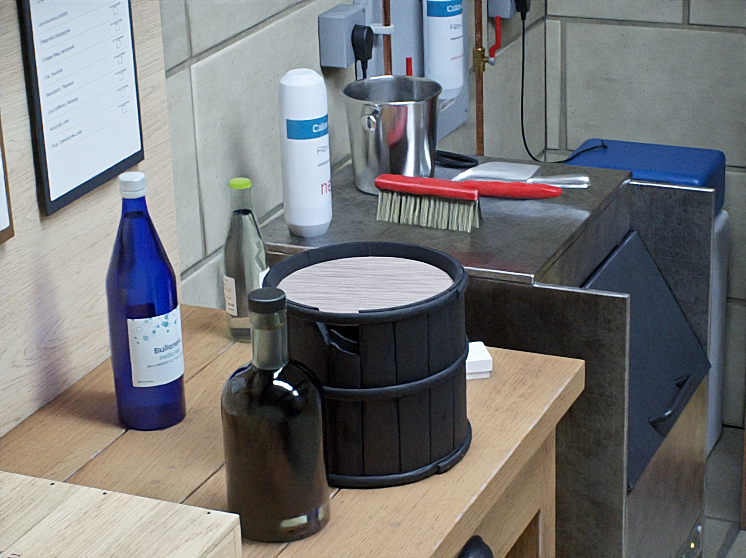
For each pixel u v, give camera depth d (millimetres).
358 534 2026
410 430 2106
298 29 2933
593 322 2544
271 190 2915
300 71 2659
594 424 2598
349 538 2019
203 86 2676
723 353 4030
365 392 2069
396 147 2833
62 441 2257
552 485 2460
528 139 4005
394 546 2000
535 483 2384
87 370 2434
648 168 3781
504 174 2898
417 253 2219
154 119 2514
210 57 2688
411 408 2096
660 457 2780
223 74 2726
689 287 2962
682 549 2983
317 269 2205
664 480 2819
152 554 1775
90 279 2414
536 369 2402
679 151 3875
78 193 2339
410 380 2083
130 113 2429
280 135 2681
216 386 2386
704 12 3870
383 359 2062
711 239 2920
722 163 3855
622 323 2527
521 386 2357
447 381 2120
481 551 2170
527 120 3985
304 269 2207
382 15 3128
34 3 2205
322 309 2089
